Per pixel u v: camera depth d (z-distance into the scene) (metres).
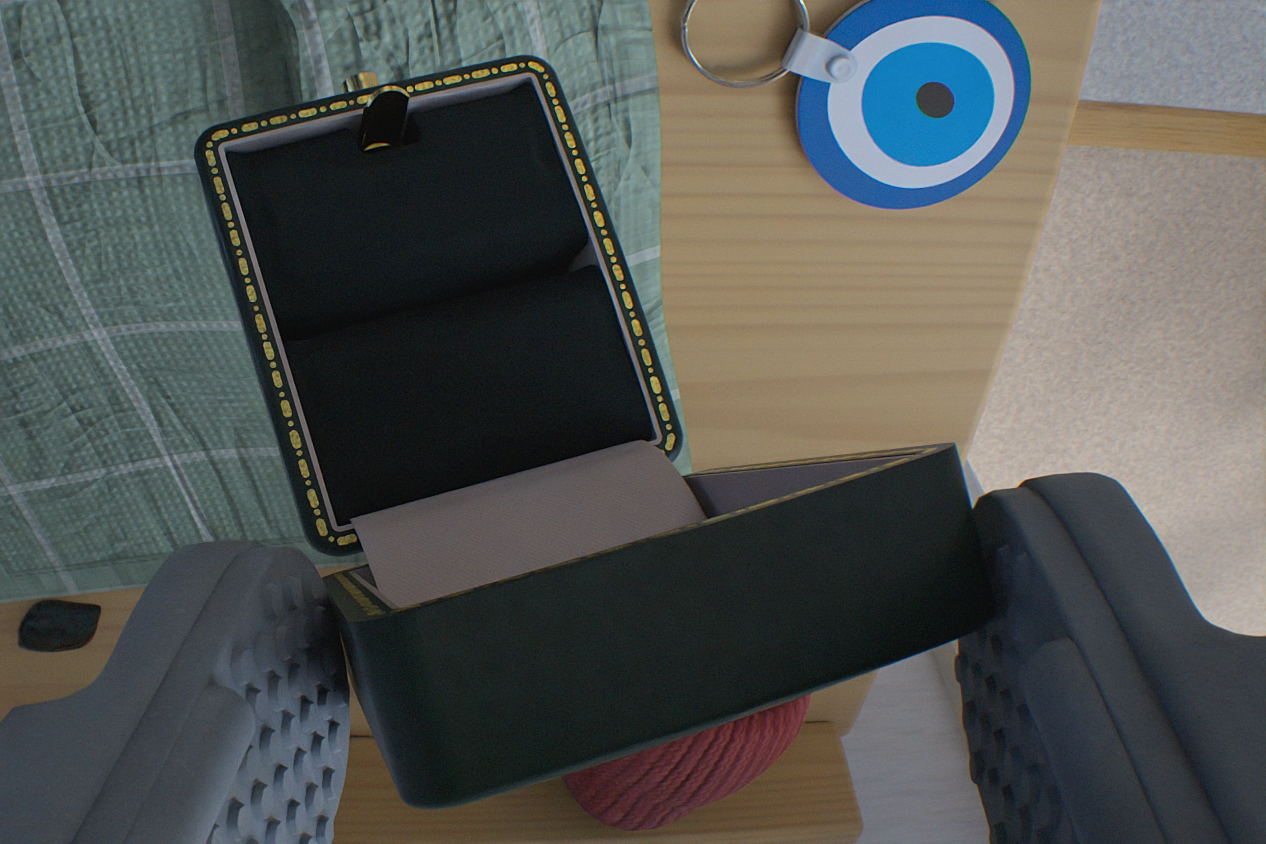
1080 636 0.058
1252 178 0.981
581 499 0.121
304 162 0.132
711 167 0.242
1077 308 1.128
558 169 0.133
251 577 0.088
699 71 0.223
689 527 0.073
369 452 0.129
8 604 0.368
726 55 0.224
